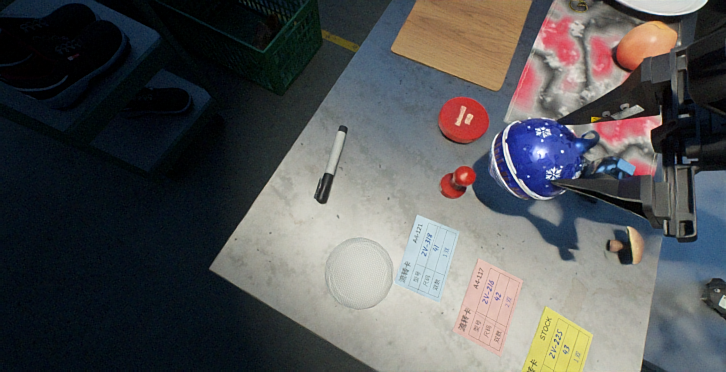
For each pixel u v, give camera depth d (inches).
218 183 47.63
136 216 45.44
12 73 26.06
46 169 47.68
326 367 39.18
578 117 11.35
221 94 53.50
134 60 31.83
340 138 17.59
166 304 41.29
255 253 15.77
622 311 15.25
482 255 16.05
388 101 19.33
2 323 39.95
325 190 16.38
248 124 51.51
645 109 10.33
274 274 15.43
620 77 20.47
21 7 33.99
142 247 43.87
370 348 14.36
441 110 18.23
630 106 10.32
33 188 46.53
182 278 42.52
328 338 14.47
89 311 40.73
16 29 27.02
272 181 17.20
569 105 19.54
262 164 48.98
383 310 14.97
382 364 14.14
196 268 43.05
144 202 46.23
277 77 48.62
